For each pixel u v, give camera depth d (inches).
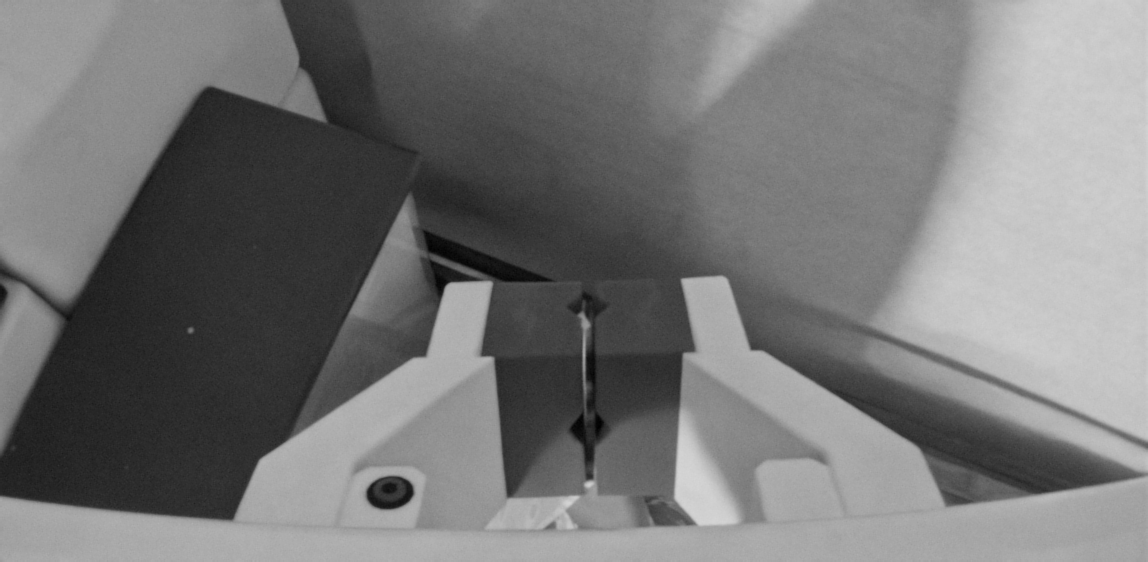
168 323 8.10
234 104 9.16
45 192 7.25
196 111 9.12
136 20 7.71
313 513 2.37
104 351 7.96
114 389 7.80
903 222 13.36
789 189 13.95
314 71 16.79
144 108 8.39
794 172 13.49
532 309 3.46
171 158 8.87
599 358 3.17
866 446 2.53
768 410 2.75
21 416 7.77
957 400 17.97
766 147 13.24
